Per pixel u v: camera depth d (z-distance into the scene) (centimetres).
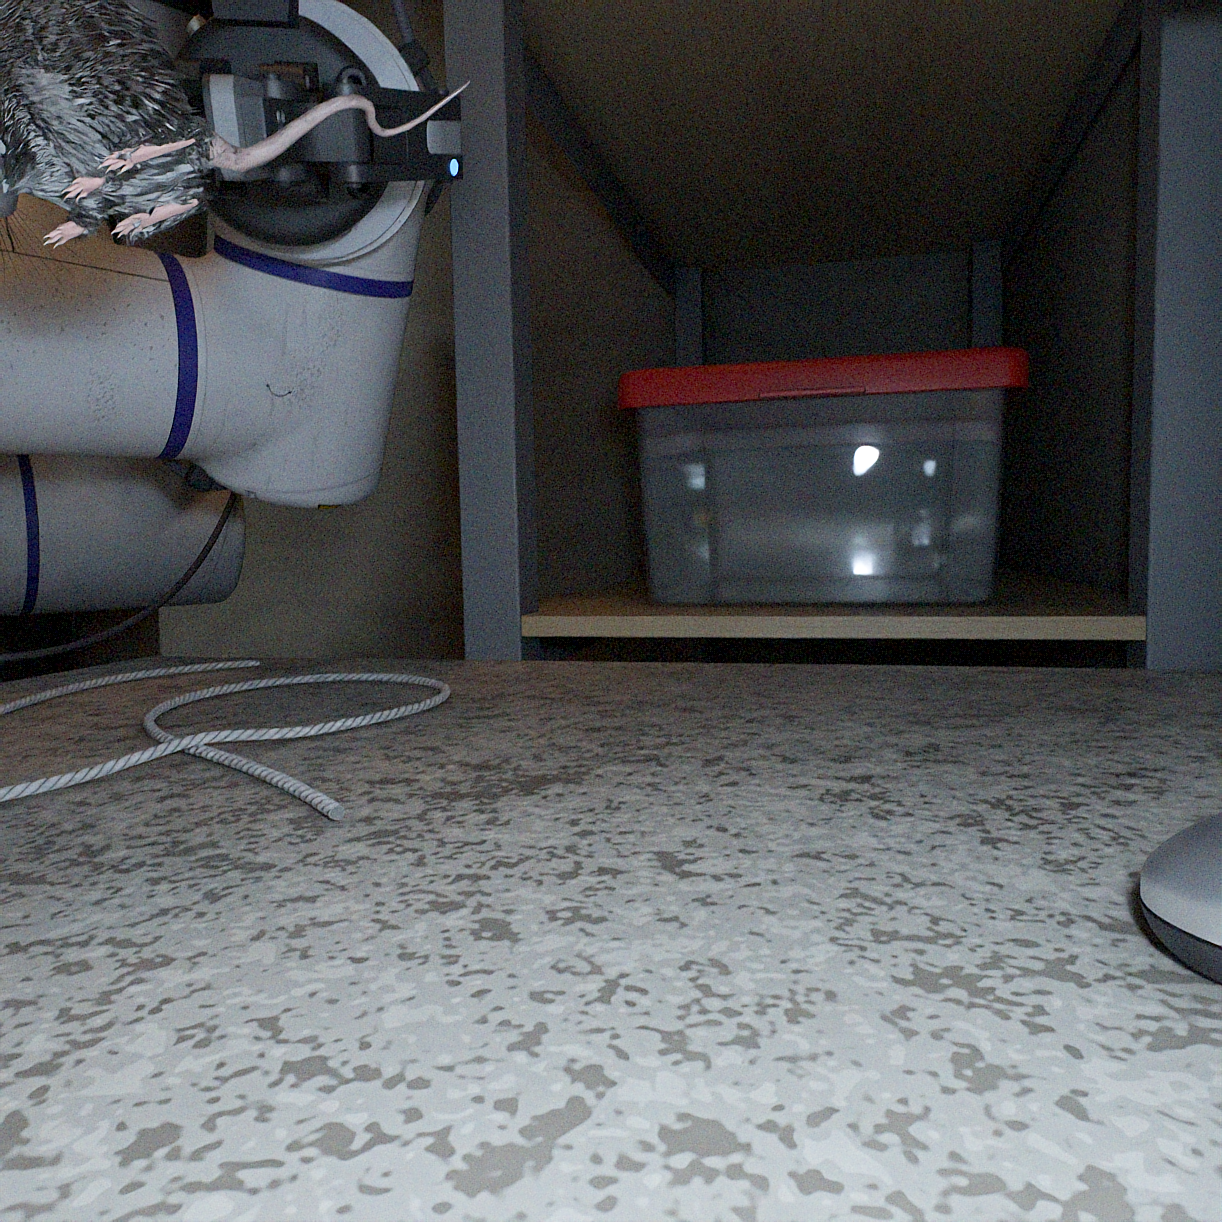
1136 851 19.0
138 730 33.5
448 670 47.2
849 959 14.5
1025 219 97.0
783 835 20.4
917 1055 11.8
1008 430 111.1
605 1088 11.2
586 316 132.4
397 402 140.4
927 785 24.2
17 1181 9.8
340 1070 11.7
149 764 28.3
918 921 15.8
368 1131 10.5
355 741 30.9
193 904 17.2
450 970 14.4
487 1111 10.8
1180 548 46.2
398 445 141.0
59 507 76.6
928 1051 11.9
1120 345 65.1
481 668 47.7
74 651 137.4
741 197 96.8
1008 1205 9.1
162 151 14.7
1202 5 44.0
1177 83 44.5
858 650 127.3
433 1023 12.8
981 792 23.4
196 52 31.3
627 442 132.5
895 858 18.9
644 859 19.1
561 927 15.9
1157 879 13.8
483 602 55.2
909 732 30.6
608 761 27.5
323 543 145.4
